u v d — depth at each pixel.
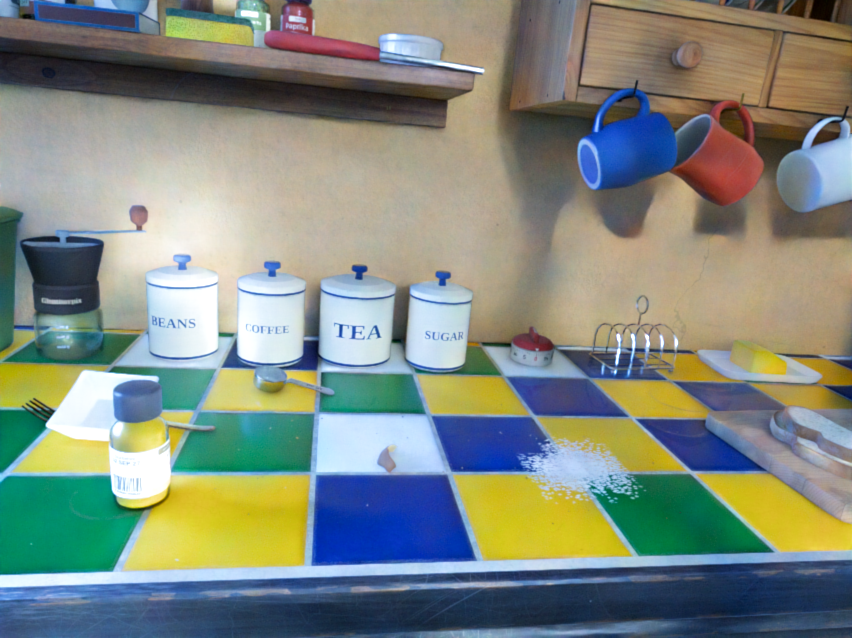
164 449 0.495
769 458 0.660
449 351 0.861
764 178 1.037
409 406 0.746
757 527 0.556
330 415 0.702
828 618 0.520
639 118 0.703
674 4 0.705
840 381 1.002
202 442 0.614
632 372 0.949
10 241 0.775
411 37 0.773
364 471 0.590
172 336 0.804
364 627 0.441
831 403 0.895
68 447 0.581
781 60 0.743
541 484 0.594
